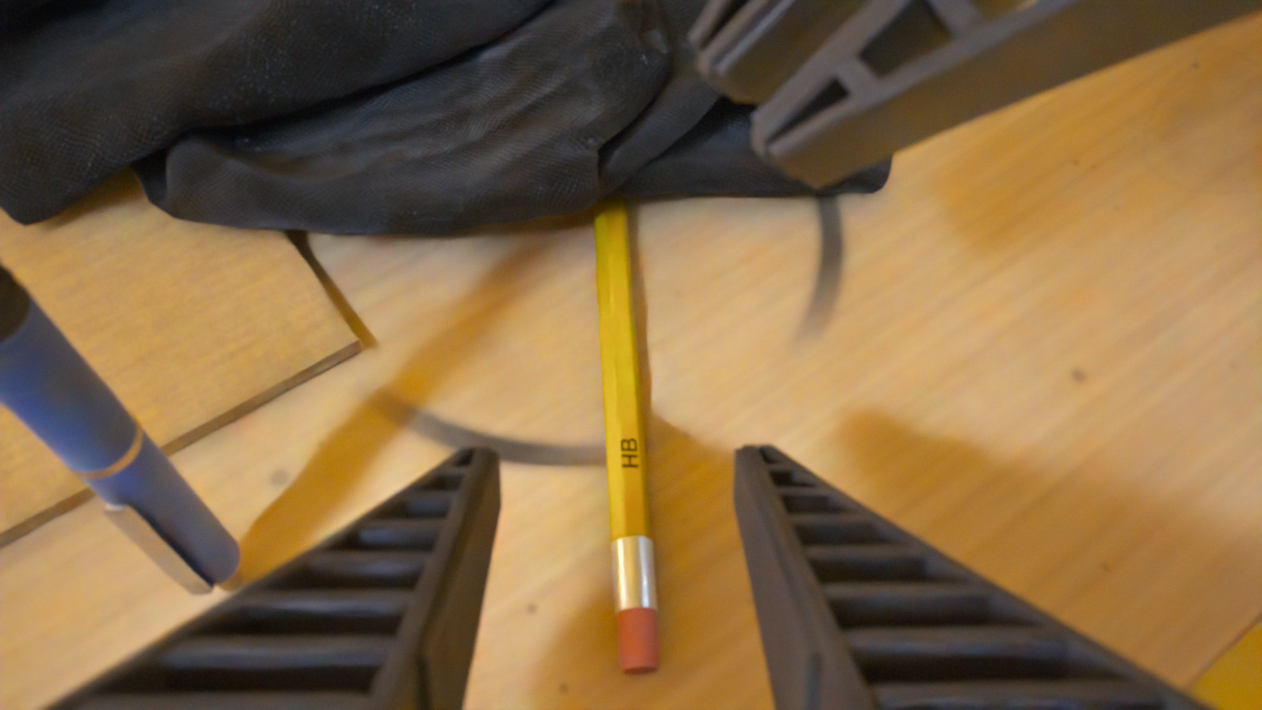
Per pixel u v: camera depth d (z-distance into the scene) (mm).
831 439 208
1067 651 83
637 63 223
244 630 91
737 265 229
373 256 226
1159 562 197
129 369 205
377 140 228
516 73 232
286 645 82
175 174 214
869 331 221
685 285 226
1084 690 75
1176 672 186
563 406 209
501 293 223
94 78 215
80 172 211
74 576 188
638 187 222
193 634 85
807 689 83
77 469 133
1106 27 75
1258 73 266
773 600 101
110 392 131
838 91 84
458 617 98
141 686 80
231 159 214
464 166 217
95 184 214
